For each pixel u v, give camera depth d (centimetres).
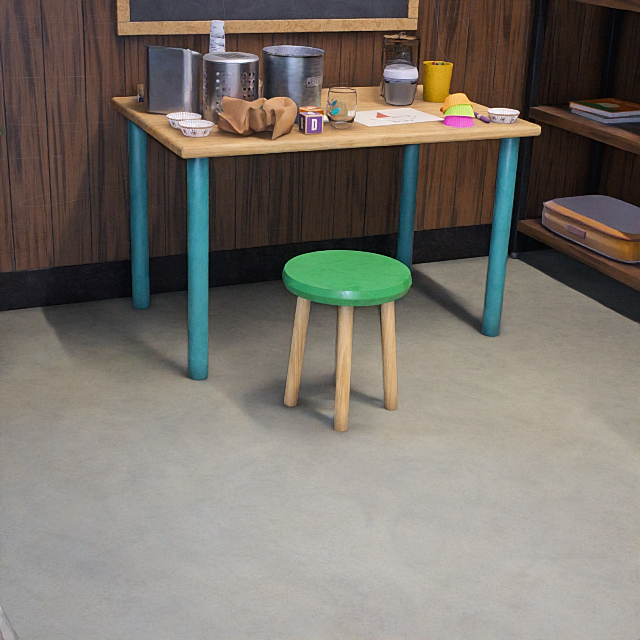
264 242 296.8
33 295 275.0
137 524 186.0
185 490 196.9
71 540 180.8
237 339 262.2
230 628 161.2
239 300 286.5
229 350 255.9
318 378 243.4
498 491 200.7
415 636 161.0
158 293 289.0
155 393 233.2
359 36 287.3
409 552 181.3
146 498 193.9
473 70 304.9
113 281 282.5
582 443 219.4
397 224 312.2
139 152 263.5
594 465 211.2
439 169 311.6
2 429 215.7
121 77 265.4
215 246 291.2
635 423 228.6
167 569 174.3
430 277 309.0
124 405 227.4
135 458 207.0
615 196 325.1
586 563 180.2
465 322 278.0
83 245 276.2
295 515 190.5
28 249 270.7
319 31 280.2
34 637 157.6
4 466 202.4
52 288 276.4
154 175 277.4
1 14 249.2
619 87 317.8
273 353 255.3
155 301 283.5
